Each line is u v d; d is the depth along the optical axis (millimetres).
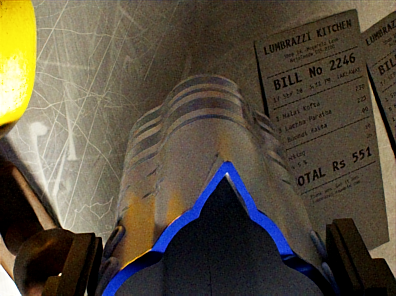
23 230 287
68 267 176
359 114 402
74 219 328
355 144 404
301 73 378
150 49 333
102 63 322
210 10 346
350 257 172
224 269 236
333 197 403
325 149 394
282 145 243
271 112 372
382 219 427
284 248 167
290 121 379
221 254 245
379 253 433
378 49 404
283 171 216
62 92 315
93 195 331
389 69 410
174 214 166
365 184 414
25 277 247
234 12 353
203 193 162
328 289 168
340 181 404
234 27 354
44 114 312
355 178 409
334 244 183
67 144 320
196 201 162
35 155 313
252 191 172
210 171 176
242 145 198
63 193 323
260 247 227
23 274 248
